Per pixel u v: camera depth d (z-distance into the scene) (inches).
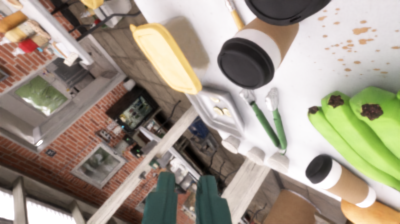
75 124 146.82
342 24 8.54
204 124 127.59
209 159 203.31
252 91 16.19
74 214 131.66
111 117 146.46
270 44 7.69
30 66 123.50
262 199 184.58
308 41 10.06
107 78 174.94
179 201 240.09
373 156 10.45
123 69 155.21
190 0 13.16
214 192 4.80
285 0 5.08
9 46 115.92
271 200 165.39
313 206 109.83
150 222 3.69
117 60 146.96
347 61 9.57
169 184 4.86
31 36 67.71
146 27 13.55
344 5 8.01
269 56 7.48
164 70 17.37
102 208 72.22
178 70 15.56
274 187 133.24
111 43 126.33
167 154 96.19
